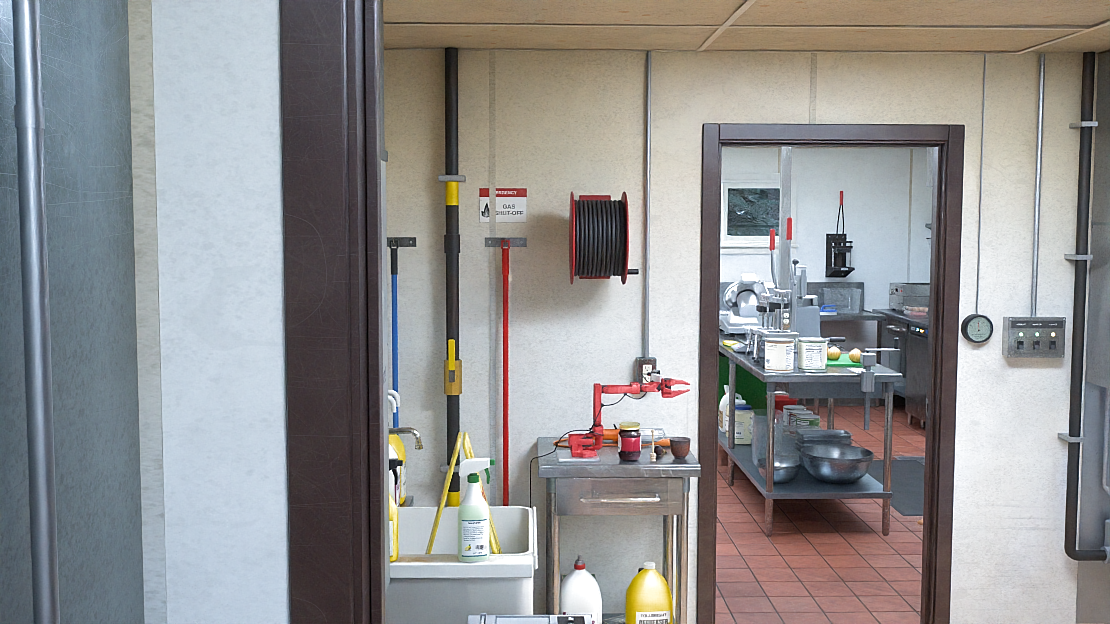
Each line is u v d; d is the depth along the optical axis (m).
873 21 3.565
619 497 3.815
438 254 4.224
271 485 1.096
